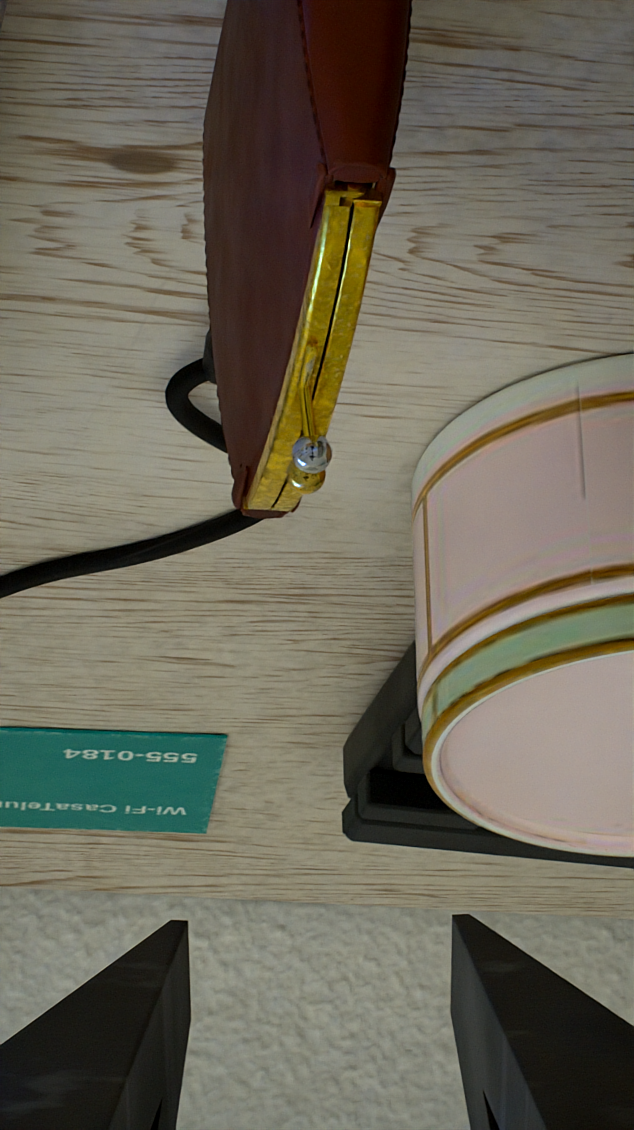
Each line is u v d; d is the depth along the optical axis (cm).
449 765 61.7
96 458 62.7
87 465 62.9
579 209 55.5
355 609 68.5
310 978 82.9
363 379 60.3
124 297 57.7
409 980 83.4
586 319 58.6
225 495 64.1
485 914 84.6
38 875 81.1
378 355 59.5
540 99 52.6
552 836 64.5
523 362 59.8
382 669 71.1
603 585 57.4
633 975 84.5
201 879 81.5
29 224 55.6
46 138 53.4
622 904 83.5
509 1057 25.1
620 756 61.6
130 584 67.4
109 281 57.2
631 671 58.3
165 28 50.8
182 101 52.5
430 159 54.1
